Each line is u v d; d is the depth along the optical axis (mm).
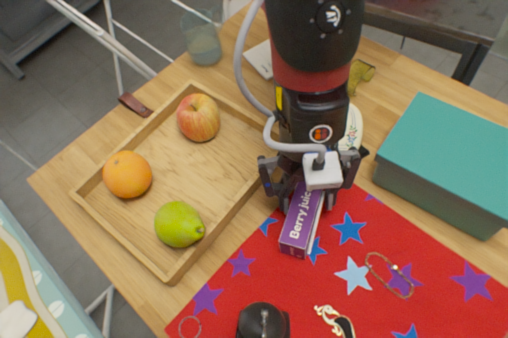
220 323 516
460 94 662
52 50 2262
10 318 556
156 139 680
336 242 554
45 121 1978
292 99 373
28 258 632
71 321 571
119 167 571
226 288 539
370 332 489
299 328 501
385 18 764
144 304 541
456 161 501
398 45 1963
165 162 653
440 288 506
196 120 615
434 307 495
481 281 504
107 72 2111
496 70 1809
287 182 500
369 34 2026
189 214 526
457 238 537
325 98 368
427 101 555
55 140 1904
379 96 679
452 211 519
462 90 665
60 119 1973
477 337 472
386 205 574
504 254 519
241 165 633
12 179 1812
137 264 572
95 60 2173
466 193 477
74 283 1515
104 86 2058
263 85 724
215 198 607
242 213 595
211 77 750
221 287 540
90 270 1535
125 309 1440
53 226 1657
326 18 321
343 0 317
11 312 560
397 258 532
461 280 508
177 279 542
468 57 727
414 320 490
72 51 2237
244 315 391
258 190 612
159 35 2218
